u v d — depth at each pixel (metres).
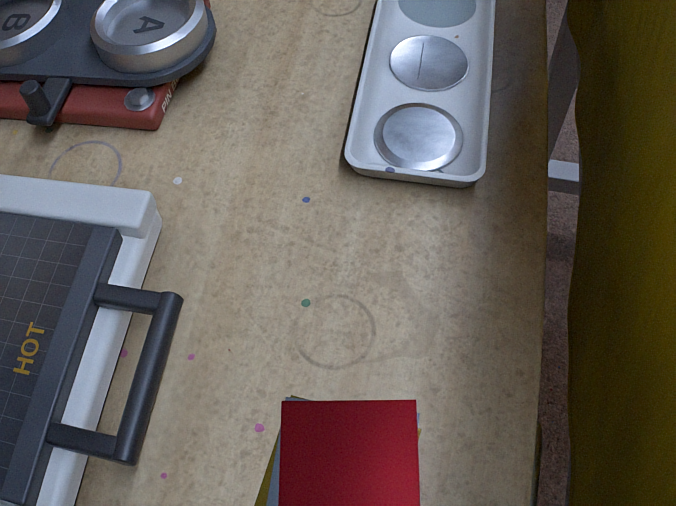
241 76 0.460
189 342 0.367
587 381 0.483
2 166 0.434
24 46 0.429
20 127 0.450
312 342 0.365
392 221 0.399
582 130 0.646
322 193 0.410
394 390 0.350
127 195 0.368
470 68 0.450
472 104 0.433
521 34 0.471
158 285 0.385
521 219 0.396
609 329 0.447
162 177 0.422
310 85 0.453
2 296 0.338
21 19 0.452
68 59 0.438
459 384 0.350
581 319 0.525
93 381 0.331
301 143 0.429
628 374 0.399
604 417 0.440
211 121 0.442
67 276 0.342
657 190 0.384
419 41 0.463
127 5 0.448
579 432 0.494
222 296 0.380
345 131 0.433
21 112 0.442
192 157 0.428
